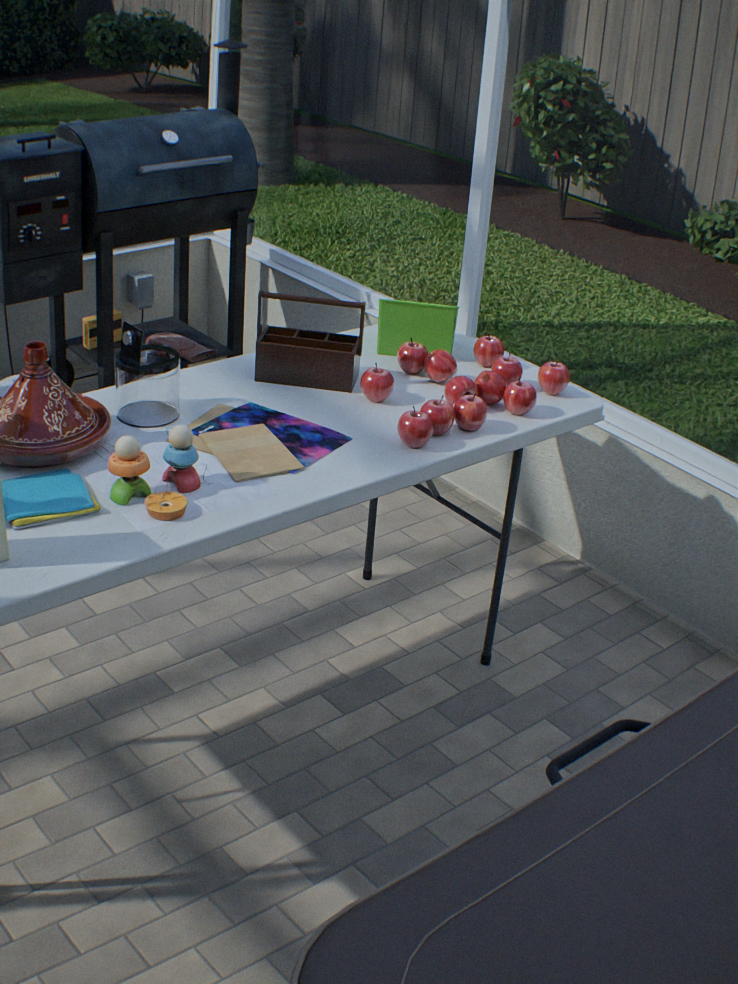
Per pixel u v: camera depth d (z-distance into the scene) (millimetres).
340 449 2410
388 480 2324
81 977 2042
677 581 3232
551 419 2620
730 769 1310
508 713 2855
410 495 3801
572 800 1258
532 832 1210
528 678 2986
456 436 2504
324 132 8862
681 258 6520
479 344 2827
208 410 2521
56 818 2412
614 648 3126
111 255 3647
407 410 2603
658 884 1143
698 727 1381
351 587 3303
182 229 3842
